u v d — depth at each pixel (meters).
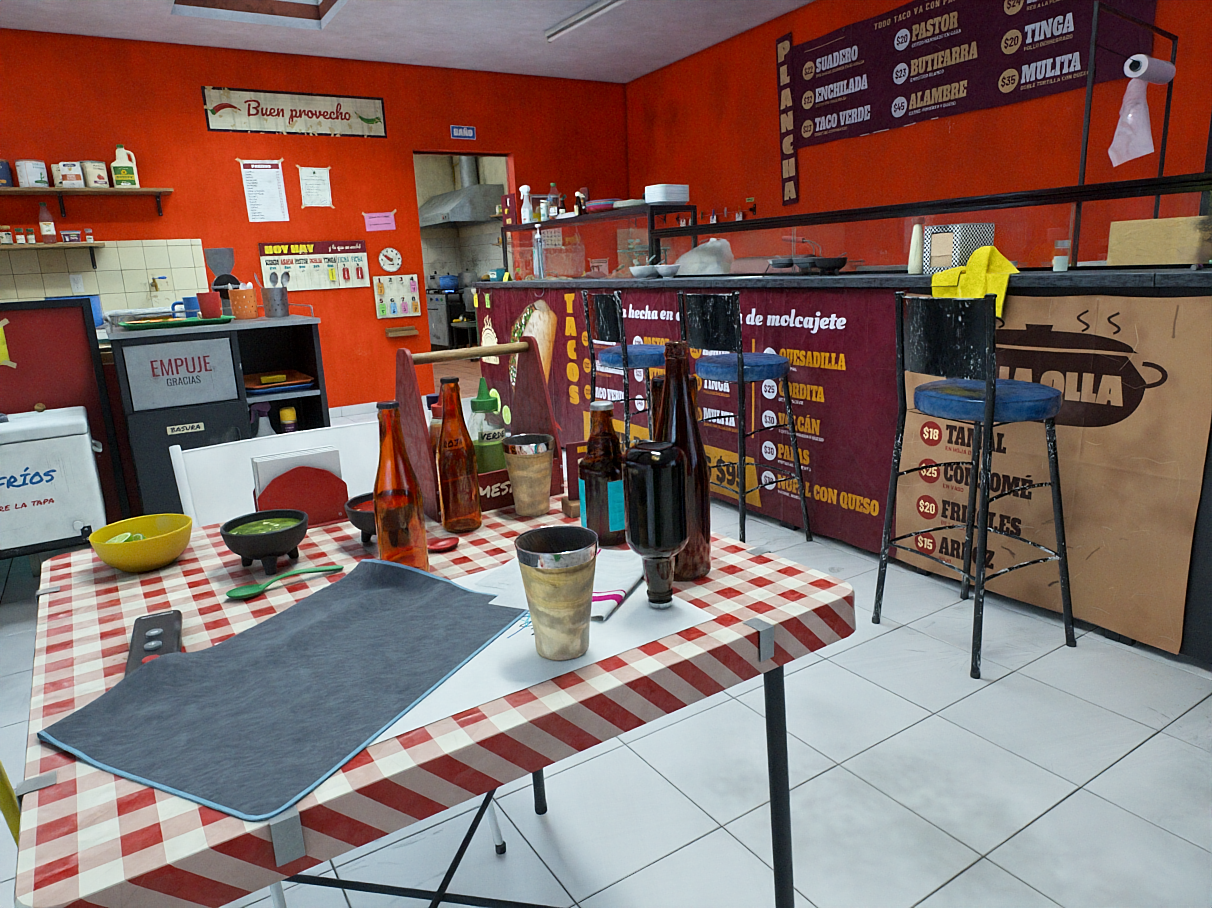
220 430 2.940
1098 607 2.247
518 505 1.219
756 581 0.934
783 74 5.464
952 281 2.427
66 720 0.689
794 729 1.898
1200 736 1.795
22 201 5.076
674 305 3.661
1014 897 1.380
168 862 0.527
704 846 1.535
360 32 5.331
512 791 1.725
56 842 0.552
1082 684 2.028
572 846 1.552
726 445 3.505
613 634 0.817
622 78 7.049
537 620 0.761
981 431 2.337
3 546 2.623
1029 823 1.557
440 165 10.660
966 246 2.484
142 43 5.272
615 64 6.537
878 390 2.768
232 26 5.073
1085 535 2.248
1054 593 2.347
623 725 0.729
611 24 5.430
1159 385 2.027
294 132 5.853
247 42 5.430
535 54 6.105
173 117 5.435
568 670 0.749
